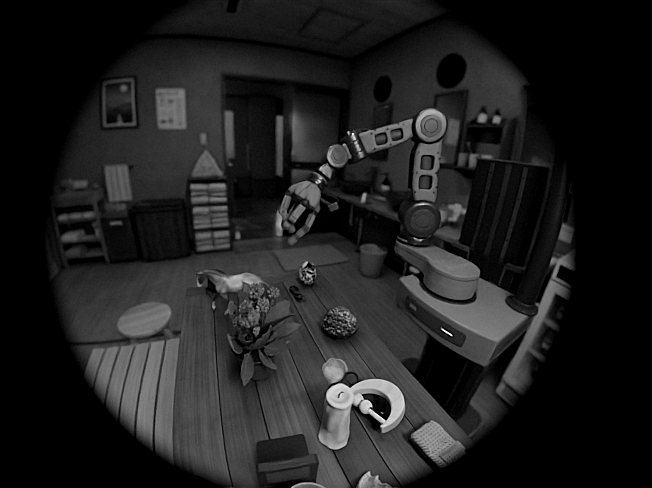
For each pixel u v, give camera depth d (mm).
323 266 2589
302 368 521
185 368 495
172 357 854
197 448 337
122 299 1818
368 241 3014
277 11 1828
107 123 2169
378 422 391
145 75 2170
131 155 2380
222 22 1983
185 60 2269
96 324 1499
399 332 1650
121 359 806
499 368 1299
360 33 2185
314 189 650
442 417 404
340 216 3647
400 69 2182
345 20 1949
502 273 632
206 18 1871
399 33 2090
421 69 1949
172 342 927
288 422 401
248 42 2425
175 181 2649
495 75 1360
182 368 494
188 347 554
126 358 815
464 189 1740
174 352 879
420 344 1536
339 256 2835
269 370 484
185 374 480
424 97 1974
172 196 2688
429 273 614
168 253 2550
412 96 2100
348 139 661
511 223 599
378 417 379
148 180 2532
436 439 338
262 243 3157
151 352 863
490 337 447
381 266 2376
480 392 1154
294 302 758
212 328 625
